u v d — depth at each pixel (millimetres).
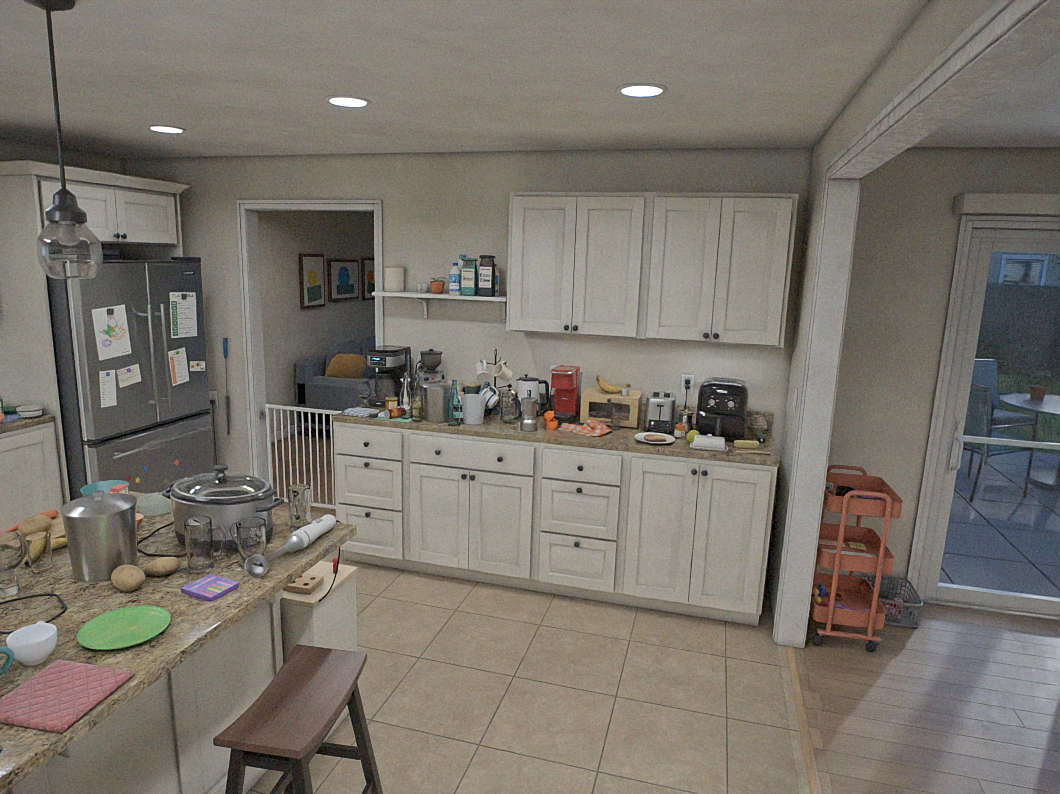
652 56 2051
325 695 1873
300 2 1690
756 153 3571
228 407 4762
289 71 2335
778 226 3304
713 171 3645
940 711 2810
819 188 3143
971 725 2724
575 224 3570
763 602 3707
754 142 3392
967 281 3423
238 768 1698
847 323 3603
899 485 3679
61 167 1756
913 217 3427
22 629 1473
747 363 3780
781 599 3251
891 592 3765
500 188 3978
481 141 3620
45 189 3464
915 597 3763
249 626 2253
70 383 3630
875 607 3192
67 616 1648
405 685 2891
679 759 2500
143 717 1832
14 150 3927
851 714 2780
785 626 3265
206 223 4568
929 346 3515
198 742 2035
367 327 8188
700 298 3474
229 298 4627
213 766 2128
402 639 3242
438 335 4256
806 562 3182
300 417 6743
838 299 2937
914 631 3442
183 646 1541
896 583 3751
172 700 1924
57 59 2239
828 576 3634
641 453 3382
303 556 2028
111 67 2328
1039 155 3230
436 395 3708
